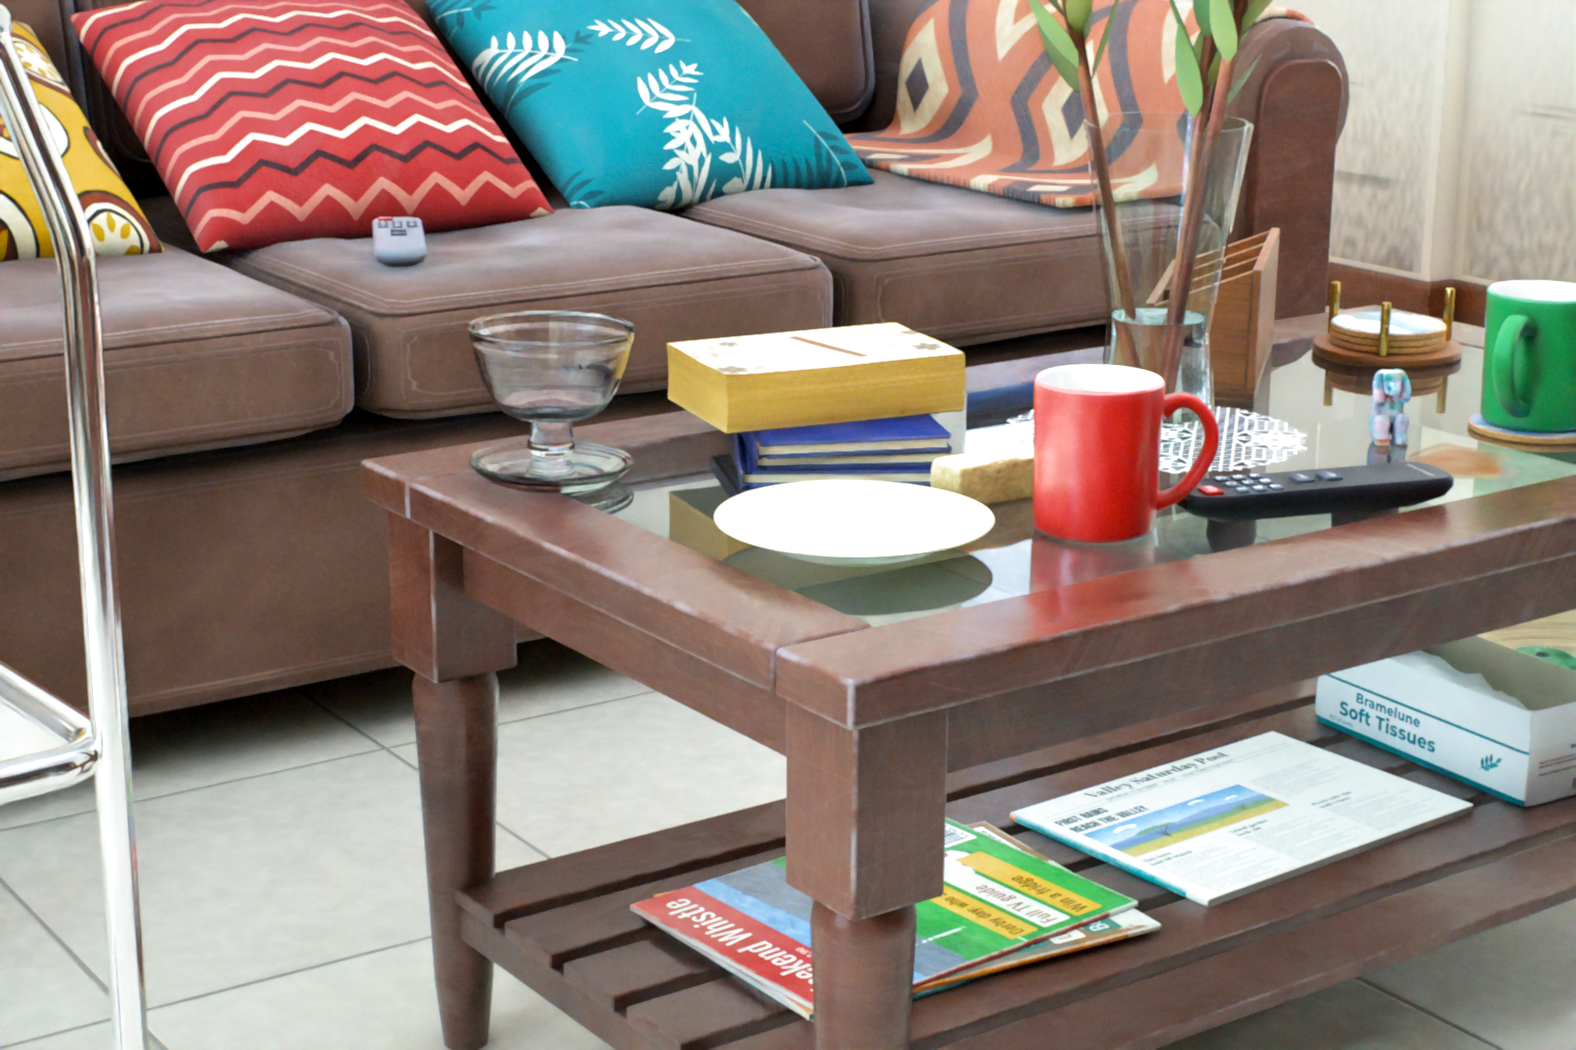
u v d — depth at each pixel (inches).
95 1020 76.01
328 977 78.82
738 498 64.50
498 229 107.57
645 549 62.51
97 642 53.89
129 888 55.48
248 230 101.80
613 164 110.65
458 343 93.49
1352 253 179.17
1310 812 77.65
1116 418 62.25
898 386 69.93
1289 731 84.96
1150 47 117.33
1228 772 80.75
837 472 68.28
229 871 86.41
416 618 70.44
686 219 109.45
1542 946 81.43
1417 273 174.59
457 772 71.52
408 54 109.08
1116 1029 64.58
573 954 69.01
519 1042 74.84
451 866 72.38
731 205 112.53
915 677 54.36
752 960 67.14
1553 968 79.92
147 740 98.12
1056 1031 64.46
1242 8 68.26
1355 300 178.83
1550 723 78.56
